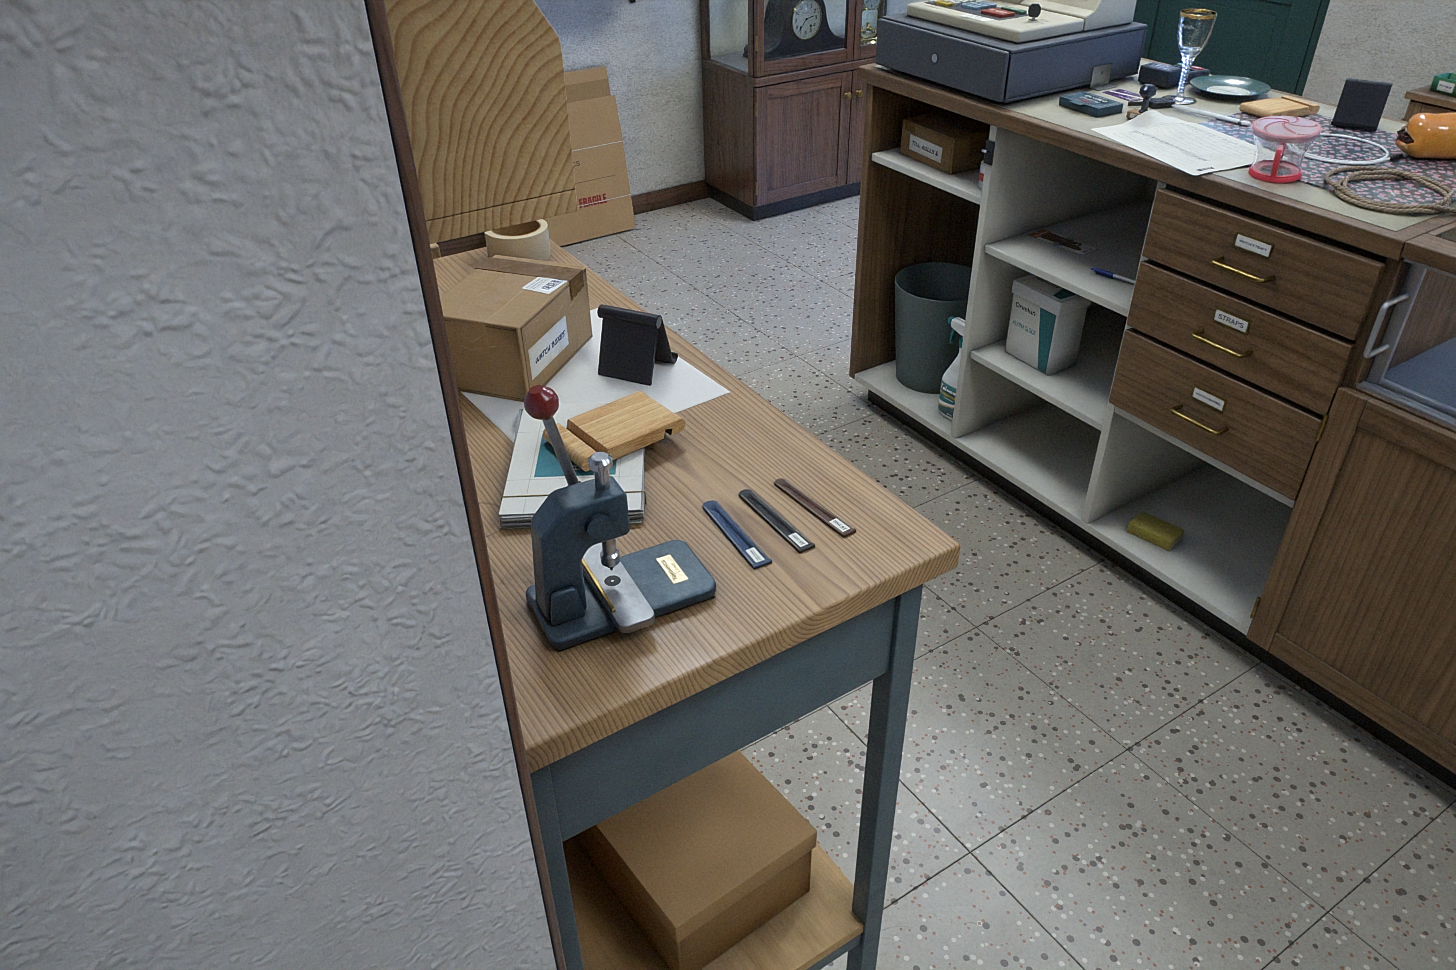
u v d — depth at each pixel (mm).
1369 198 1709
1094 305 2696
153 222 446
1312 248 1688
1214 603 2124
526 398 828
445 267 1564
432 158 576
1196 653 2148
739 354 3230
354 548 579
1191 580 2183
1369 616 1820
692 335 3337
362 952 742
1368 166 1816
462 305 1224
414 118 560
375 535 582
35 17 391
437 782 702
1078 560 2397
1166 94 2244
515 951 844
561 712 836
